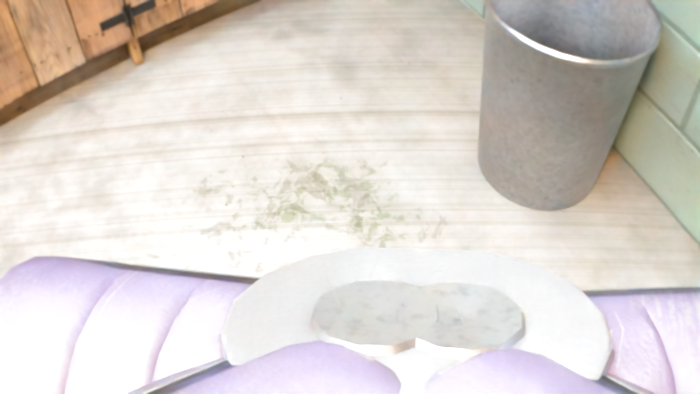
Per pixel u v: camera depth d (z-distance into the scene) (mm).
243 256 1523
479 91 1688
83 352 53
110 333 53
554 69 1182
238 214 1562
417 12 1798
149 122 1668
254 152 1624
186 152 1629
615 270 1504
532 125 1330
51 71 1582
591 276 1499
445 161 1608
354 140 1632
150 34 1728
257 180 1594
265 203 1571
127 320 53
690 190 1462
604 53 1410
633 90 1270
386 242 1530
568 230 1540
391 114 1660
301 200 1572
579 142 1346
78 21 1511
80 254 1535
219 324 52
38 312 55
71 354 54
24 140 1666
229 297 55
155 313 53
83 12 1498
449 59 1729
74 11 1481
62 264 61
